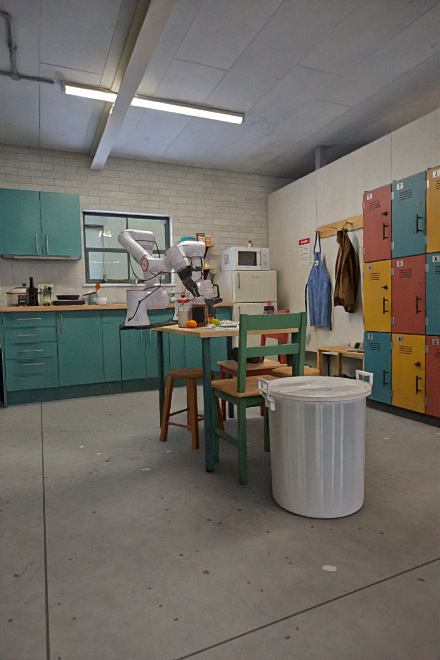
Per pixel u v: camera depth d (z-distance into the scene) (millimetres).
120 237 2563
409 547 1460
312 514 1667
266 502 1820
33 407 3726
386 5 2335
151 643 1071
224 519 1684
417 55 2817
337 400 1598
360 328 3919
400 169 3406
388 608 1172
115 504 1838
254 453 2426
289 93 3281
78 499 1895
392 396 3143
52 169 4318
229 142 4233
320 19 2436
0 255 4158
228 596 1237
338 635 1081
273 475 1814
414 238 2894
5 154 4137
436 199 2721
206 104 3425
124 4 2275
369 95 3345
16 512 1788
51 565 1410
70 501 1877
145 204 4729
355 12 2385
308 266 4621
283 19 2428
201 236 4890
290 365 5277
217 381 2292
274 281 4738
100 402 3857
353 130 4017
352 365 4225
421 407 2908
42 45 2609
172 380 2677
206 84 3117
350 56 2809
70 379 3931
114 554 1463
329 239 4270
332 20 2448
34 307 3740
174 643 1069
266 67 2914
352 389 1788
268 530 1593
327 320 4362
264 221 5367
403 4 2330
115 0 2244
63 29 2465
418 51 2772
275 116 3675
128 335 4136
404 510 1719
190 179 4934
